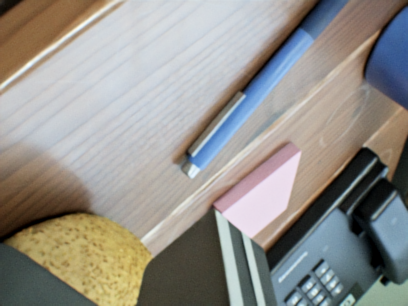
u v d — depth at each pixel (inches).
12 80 8.52
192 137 13.29
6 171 9.59
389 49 17.16
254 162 16.60
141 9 9.51
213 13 10.95
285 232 22.95
